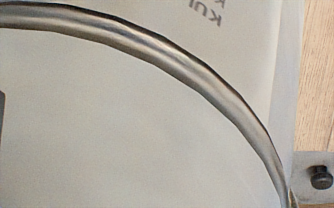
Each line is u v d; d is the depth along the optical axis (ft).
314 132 3.642
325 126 3.611
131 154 0.257
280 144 0.331
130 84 0.279
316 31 3.206
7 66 0.274
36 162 0.242
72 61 0.279
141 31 0.302
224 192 0.274
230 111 0.302
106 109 0.266
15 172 0.238
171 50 0.298
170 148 0.268
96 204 0.238
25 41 0.284
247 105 0.316
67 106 0.262
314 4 3.106
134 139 0.262
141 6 0.311
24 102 0.260
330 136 3.662
